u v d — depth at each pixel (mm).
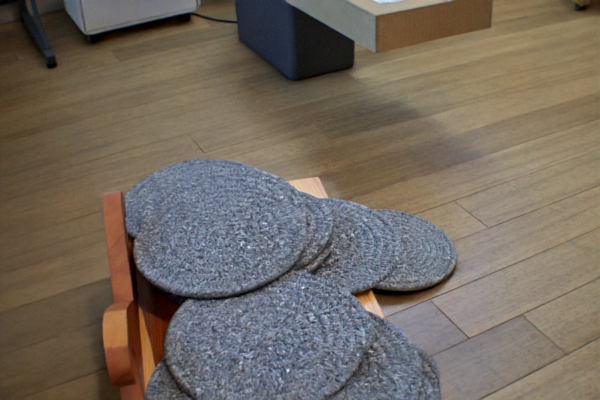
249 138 1318
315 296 700
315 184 945
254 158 1258
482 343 874
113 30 1829
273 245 749
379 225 842
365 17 1092
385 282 950
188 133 1345
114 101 1474
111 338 584
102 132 1364
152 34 1786
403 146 1274
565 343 866
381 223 846
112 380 580
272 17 1500
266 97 1455
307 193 860
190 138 1328
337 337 656
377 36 1084
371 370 645
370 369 647
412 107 1396
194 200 820
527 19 1789
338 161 1239
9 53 1746
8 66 1674
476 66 1550
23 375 854
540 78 1493
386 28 1085
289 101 1436
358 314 678
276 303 693
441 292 955
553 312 912
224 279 712
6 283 1001
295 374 623
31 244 1077
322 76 1528
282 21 1462
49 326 926
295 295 702
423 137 1298
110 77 1578
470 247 1031
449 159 1233
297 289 709
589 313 907
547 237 1043
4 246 1075
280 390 610
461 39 1681
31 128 1395
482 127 1322
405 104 1407
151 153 1288
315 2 1218
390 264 783
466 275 981
